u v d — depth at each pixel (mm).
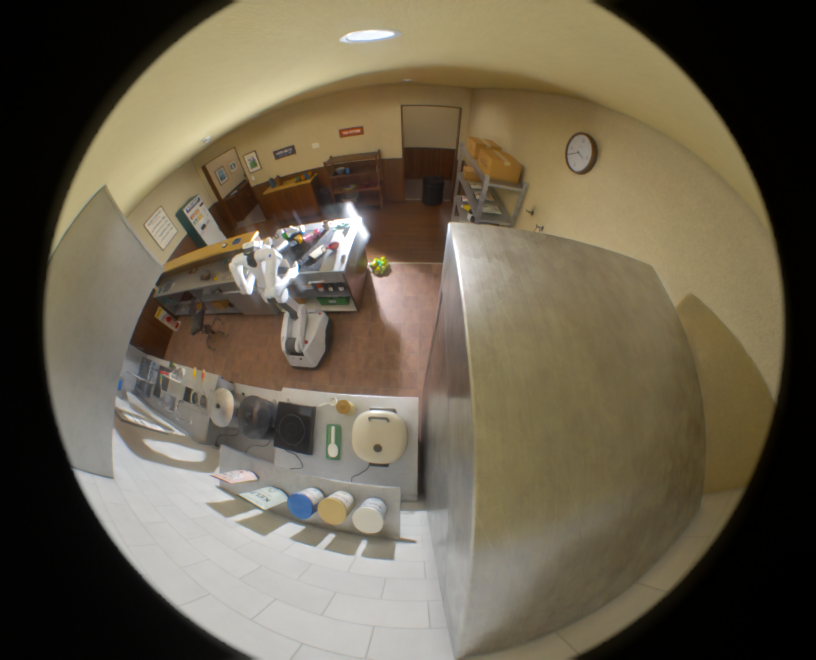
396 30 142
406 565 328
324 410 1271
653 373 219
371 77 916
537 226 1204
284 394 1309
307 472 1055
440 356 531
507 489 172
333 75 581
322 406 1283
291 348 1924
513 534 141
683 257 269
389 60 434
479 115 1909
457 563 163
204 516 239
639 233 457
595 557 88
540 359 246
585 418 203
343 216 3749
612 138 392
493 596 91
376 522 441
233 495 487
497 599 86
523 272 319
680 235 260
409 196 4090
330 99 1929
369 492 586
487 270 319
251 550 217
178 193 1941
